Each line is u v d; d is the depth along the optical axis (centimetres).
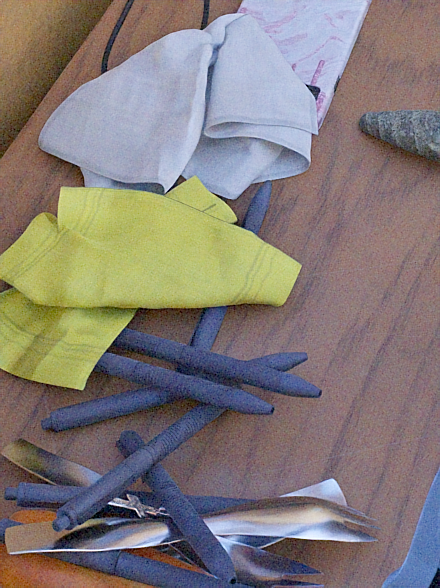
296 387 65.3
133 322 73.0
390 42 85.9
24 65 90.9
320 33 85.2
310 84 82.3
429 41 85.7
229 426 68.5
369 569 63.1
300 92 80.6
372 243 75.5
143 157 78.7
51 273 71.9
